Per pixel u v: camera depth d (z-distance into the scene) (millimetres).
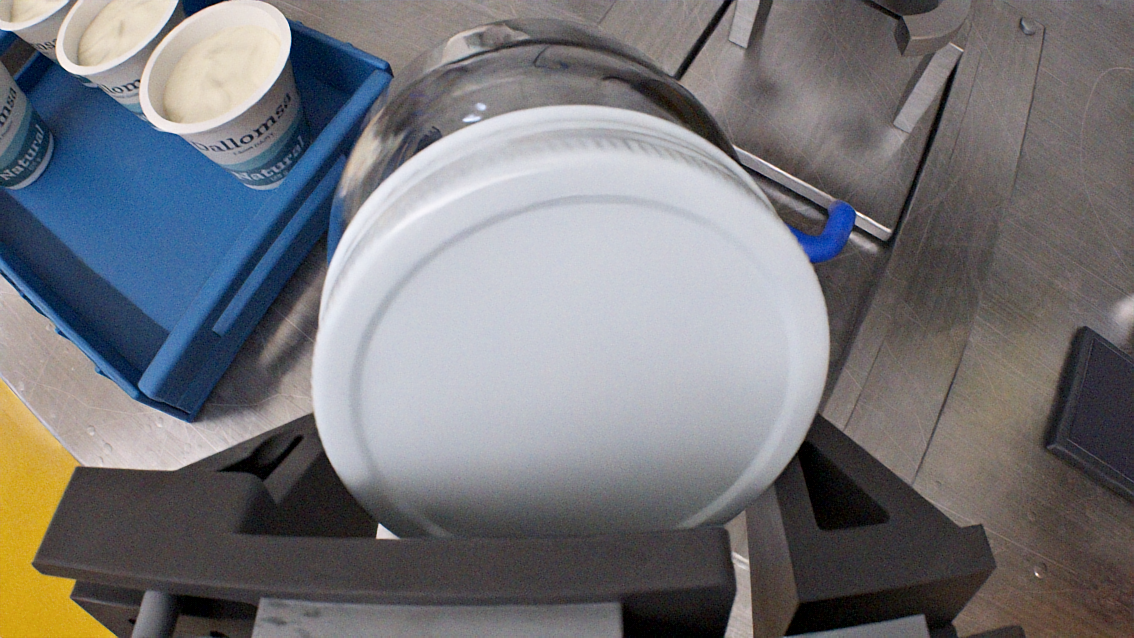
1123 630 259
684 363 91
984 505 285
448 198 76
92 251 333
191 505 78
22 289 278
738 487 105
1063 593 267
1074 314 315
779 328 91
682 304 87
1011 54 356
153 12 305
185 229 336
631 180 78
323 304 97
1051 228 333
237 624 78
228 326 301
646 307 86
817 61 336
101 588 80
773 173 318
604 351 89
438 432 92
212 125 264
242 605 79
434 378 88
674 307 87
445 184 77
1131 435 280
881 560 92
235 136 282
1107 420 284
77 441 303
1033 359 308
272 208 287
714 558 69
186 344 268
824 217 319
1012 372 306
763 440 101
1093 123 358
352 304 81
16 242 337
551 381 90
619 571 69
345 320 82
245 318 310
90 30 304
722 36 342
